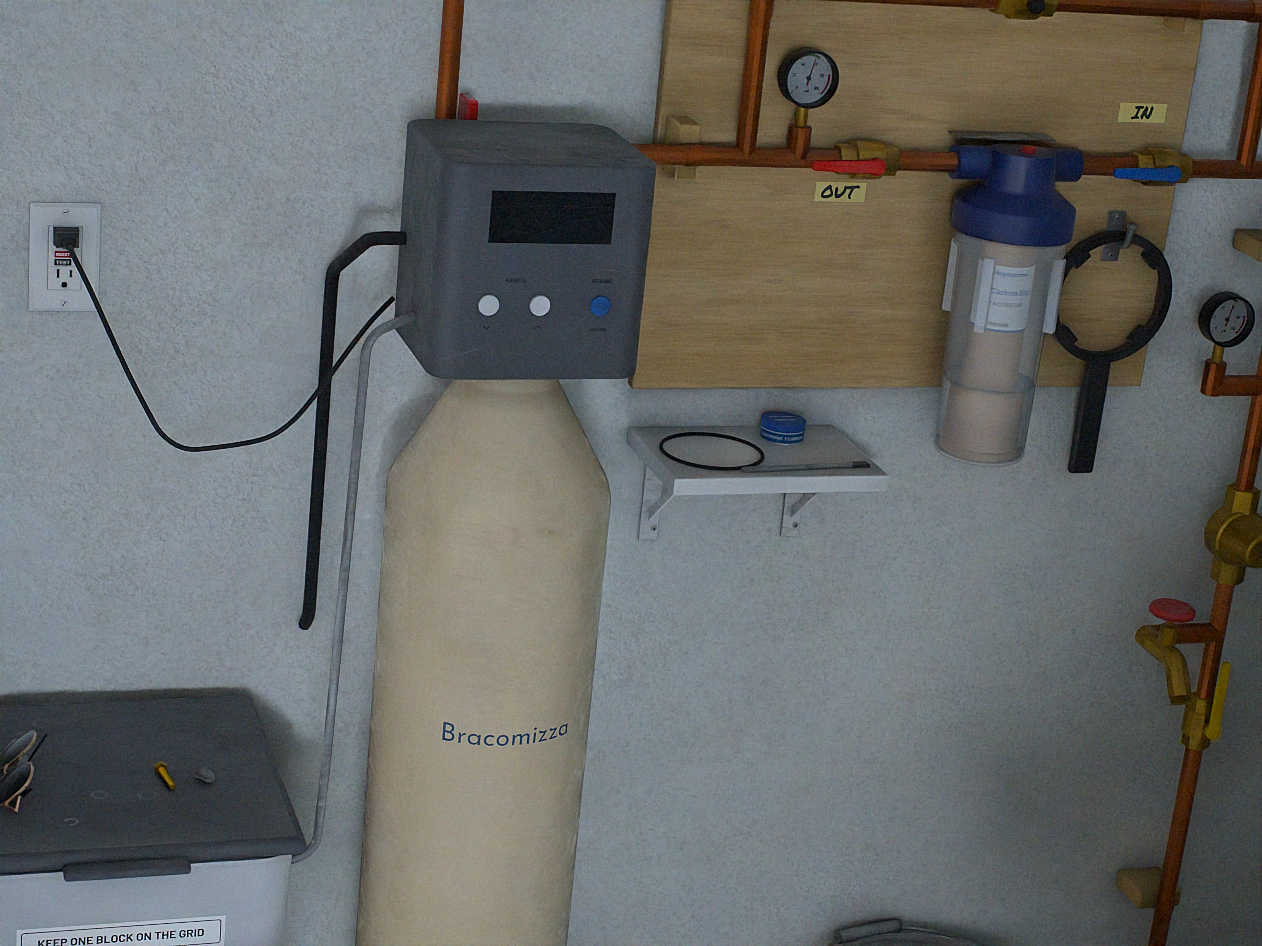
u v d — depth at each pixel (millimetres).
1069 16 2793
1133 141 2873
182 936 2459
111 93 2523
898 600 3018
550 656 2497
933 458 2964
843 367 2863
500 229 2331
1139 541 3094
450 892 2563
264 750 2625
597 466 2515
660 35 2677
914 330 2874
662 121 2691
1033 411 2983
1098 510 3060
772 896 3116
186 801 2504
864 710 3059
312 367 2690
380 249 2666
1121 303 2944
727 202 2747
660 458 2735
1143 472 3061
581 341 2396
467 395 2459
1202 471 3086
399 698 2525
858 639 3020
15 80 2490
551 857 2594
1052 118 2832
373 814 2599
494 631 2465
